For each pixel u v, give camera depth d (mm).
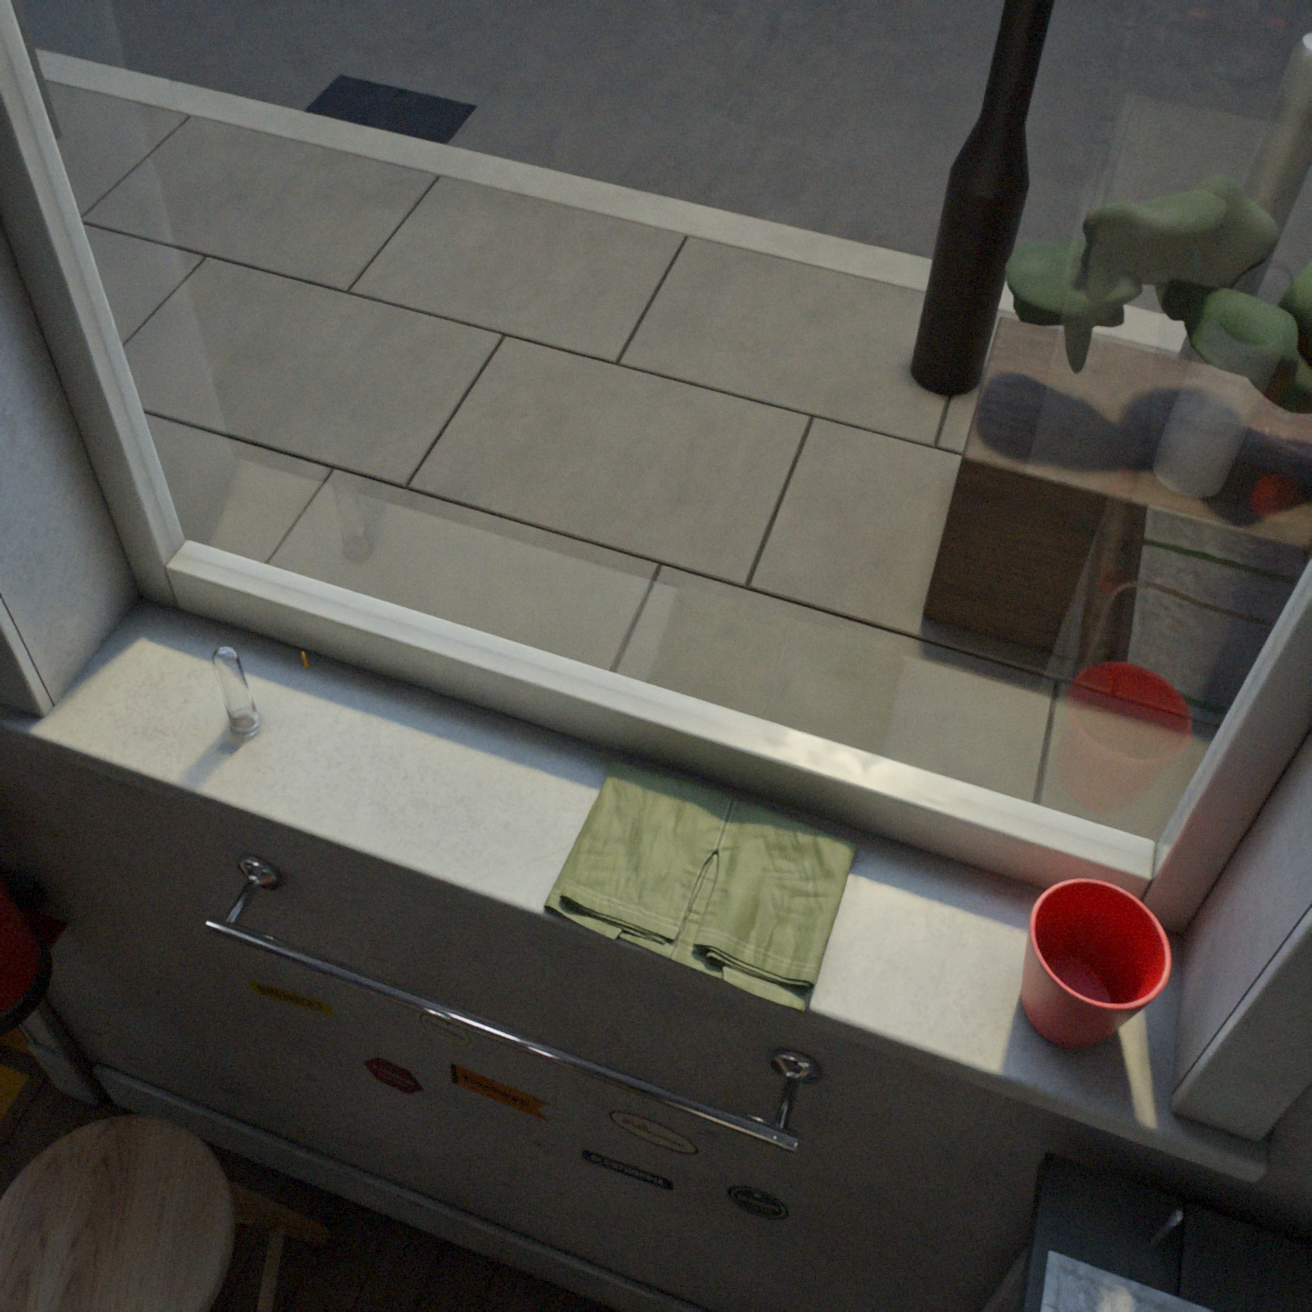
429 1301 1918
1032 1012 1050
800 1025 1166
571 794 1191
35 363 1093
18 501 1115
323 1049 1624
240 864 1313
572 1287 1913
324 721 1232
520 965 1275
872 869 1153
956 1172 1261
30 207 994
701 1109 1182
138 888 1471
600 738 1215
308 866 1284
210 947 1519
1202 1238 1068
